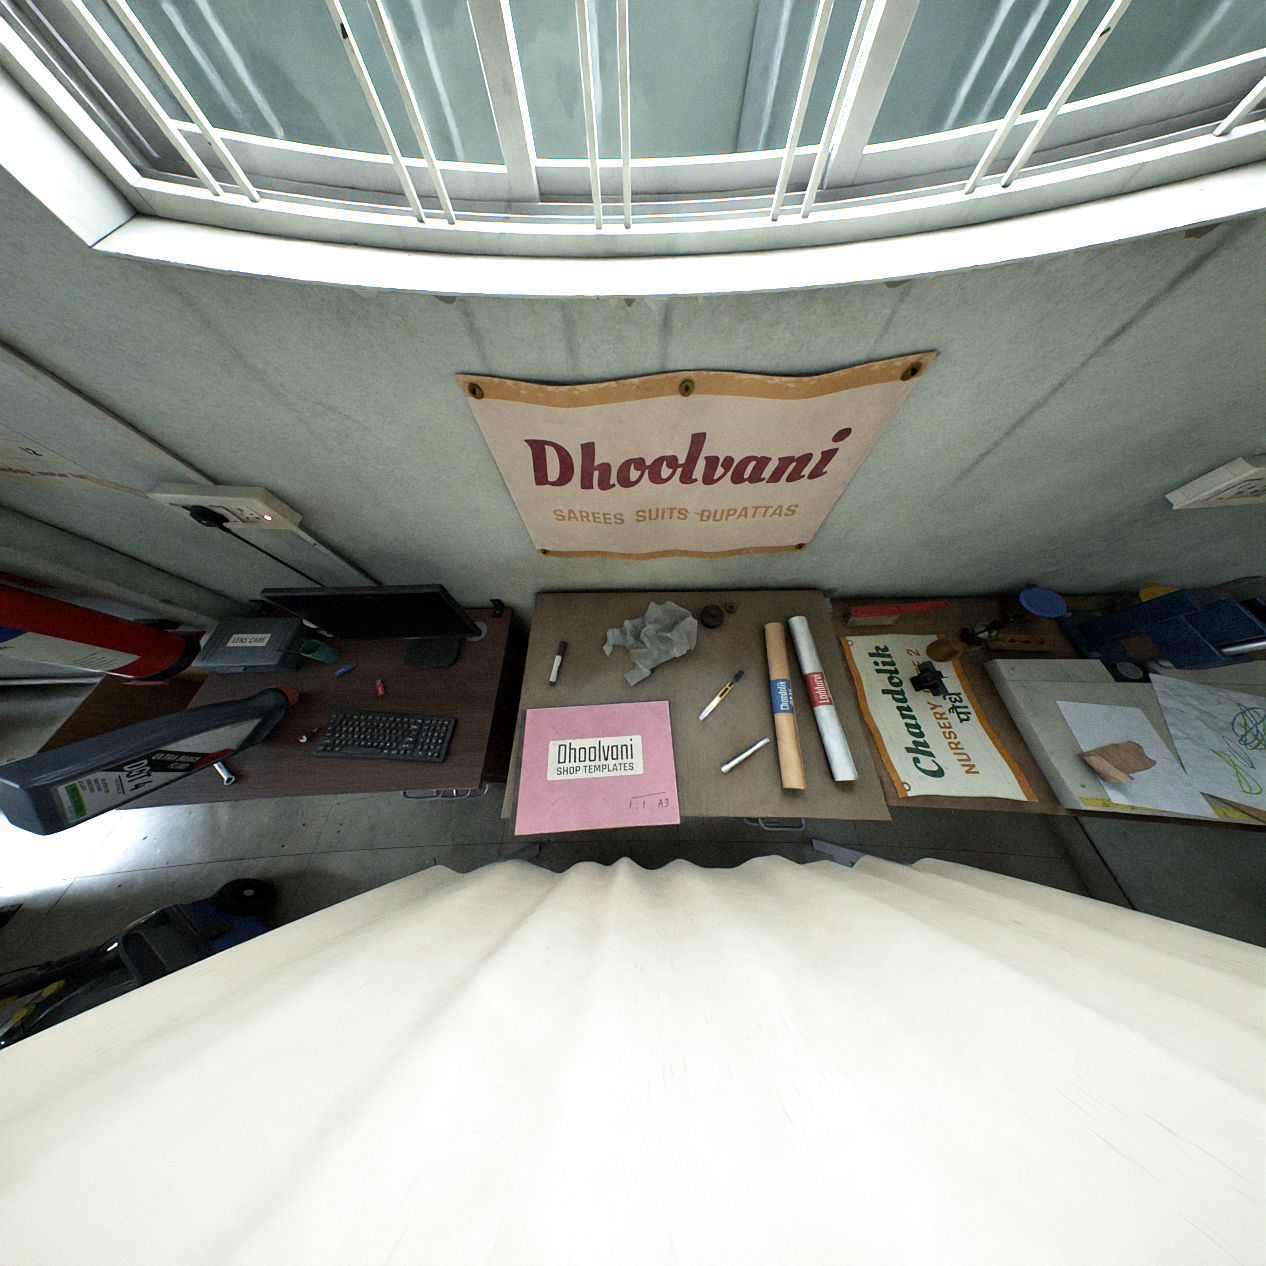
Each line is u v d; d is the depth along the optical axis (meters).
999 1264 0.155
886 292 0.478
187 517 0.848
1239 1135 0.222
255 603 1.194
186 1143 0.226
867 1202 0.165
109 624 1.011
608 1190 0.171
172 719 0.858
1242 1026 0.325
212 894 1.506
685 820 1.566
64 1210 0.204
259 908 1.407
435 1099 0.211
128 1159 0.221
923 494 0.776
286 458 0.697
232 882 1.428
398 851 1.539
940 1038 0.280
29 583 0.957
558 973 0.353
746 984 0.309
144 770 0.818
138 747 0.801
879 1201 0.165
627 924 0.452
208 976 0.413
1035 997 0.310
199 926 1.265
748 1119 0.207
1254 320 0.552
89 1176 0.215
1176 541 0.952
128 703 1.579
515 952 0.372
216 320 0.518
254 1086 0.255
